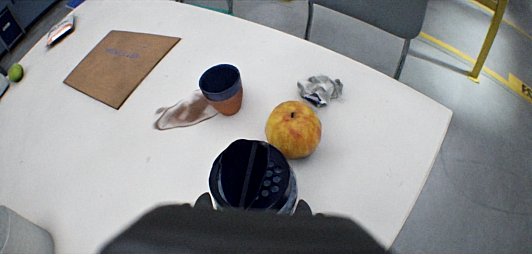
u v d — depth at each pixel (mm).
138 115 463
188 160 395
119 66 554
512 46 1391
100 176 405
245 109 429
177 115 445
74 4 3198
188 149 405
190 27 589
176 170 389
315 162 362
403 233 947
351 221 53
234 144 221
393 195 319
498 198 904
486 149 1044
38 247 303
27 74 707
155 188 378
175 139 419
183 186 373
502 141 1042
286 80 448
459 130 1131
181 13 638
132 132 444
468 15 1629
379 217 308
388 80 418
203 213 51
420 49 1461
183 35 575
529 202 834
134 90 503
